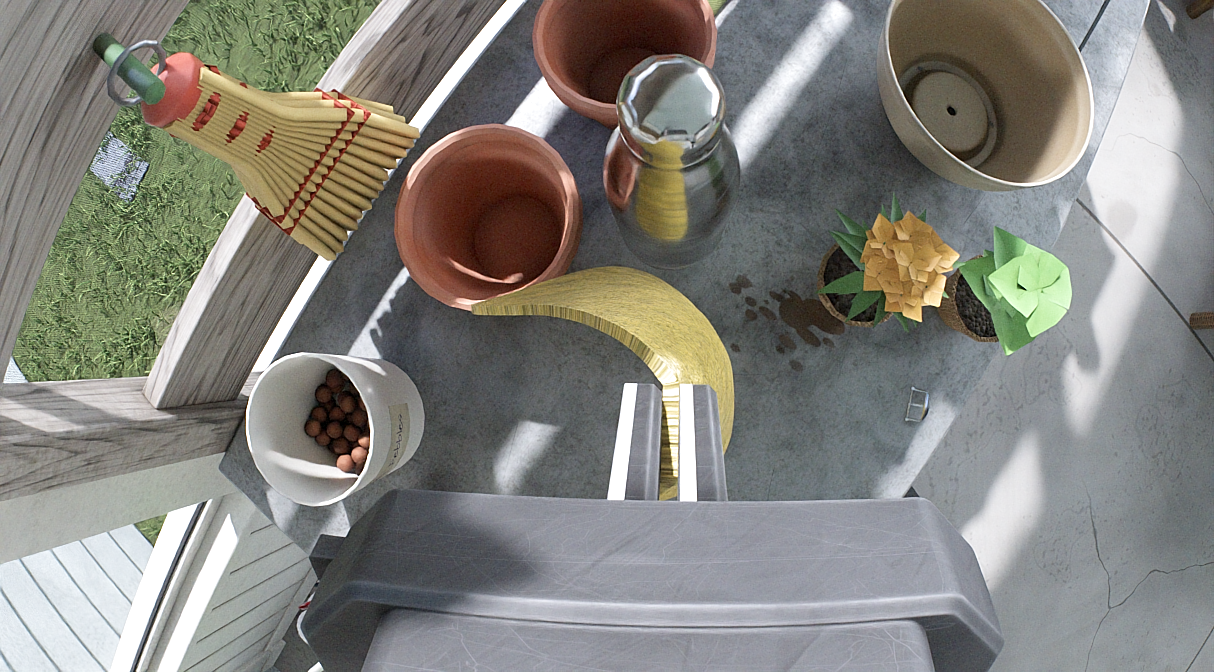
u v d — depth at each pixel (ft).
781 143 1.572
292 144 1.026
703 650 0.285
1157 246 4.149
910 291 1.100
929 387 1.541
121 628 3.836
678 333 0.772
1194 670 4.048
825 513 0.343
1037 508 4.282
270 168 1.013
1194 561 4.088
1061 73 1.241
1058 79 1.261
